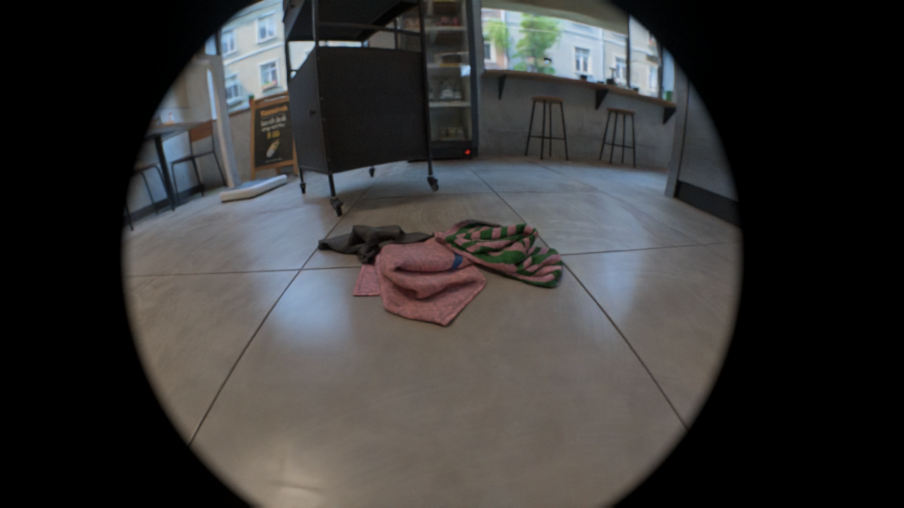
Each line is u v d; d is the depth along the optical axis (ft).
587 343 0.998
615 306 1.188
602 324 1.087
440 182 4.067
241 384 0.846
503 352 1.020
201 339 1.058
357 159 2.804
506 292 1.398
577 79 6.266
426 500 0.519
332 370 0.962
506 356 0.999
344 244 1.917
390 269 1.300
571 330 1.085
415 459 0.638
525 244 1.516
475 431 0.716
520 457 0.613
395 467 0.613
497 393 0.843
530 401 0.794
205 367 0.895
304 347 1.073
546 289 1.392
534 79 6.852
